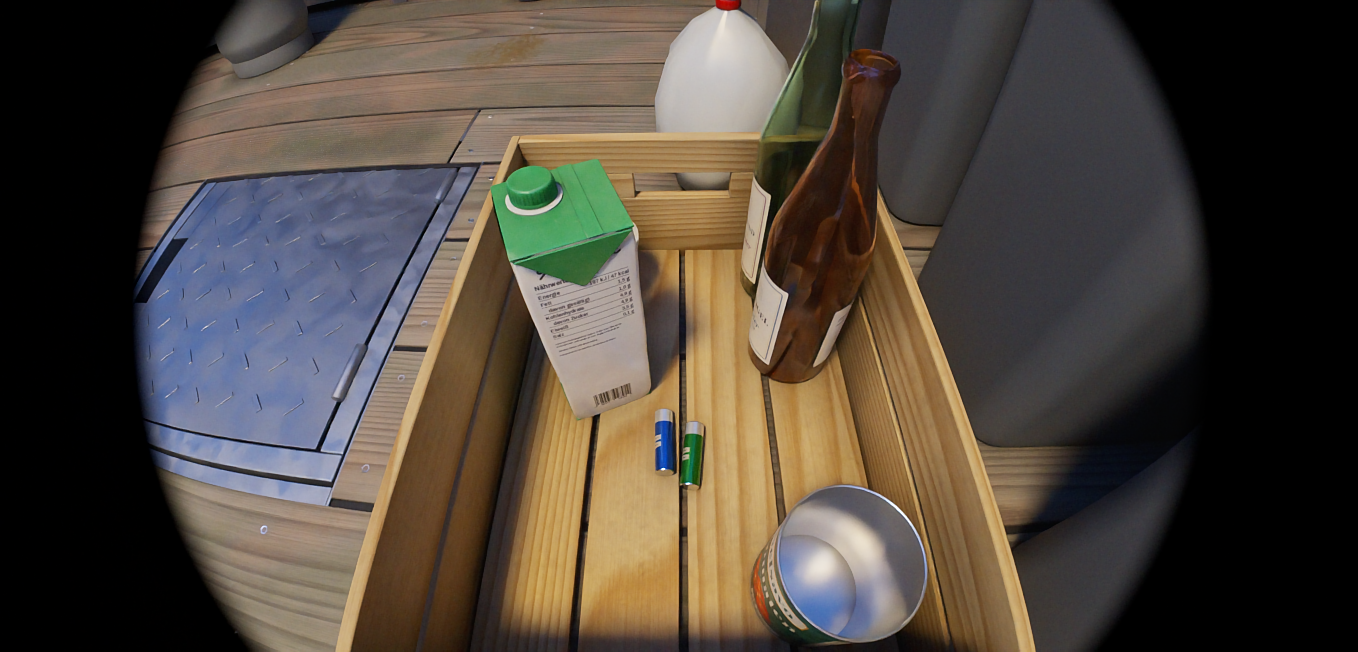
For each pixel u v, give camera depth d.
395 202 0.581
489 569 0.310
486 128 0.676
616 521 0.330
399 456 0.226
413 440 0.237
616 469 0.353
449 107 0.720
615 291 0.276
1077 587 0.227
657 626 0.289
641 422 0.377
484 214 0.339
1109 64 0.205
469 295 0.307
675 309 0.447
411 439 0.235
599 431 0.372
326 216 0.570
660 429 0.358
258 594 0.297
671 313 0.445
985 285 0.344
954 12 0.366
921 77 0.440
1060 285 0.260
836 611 0.289
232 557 0.312
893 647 0.276
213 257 0.532
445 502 0.268
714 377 0.401
